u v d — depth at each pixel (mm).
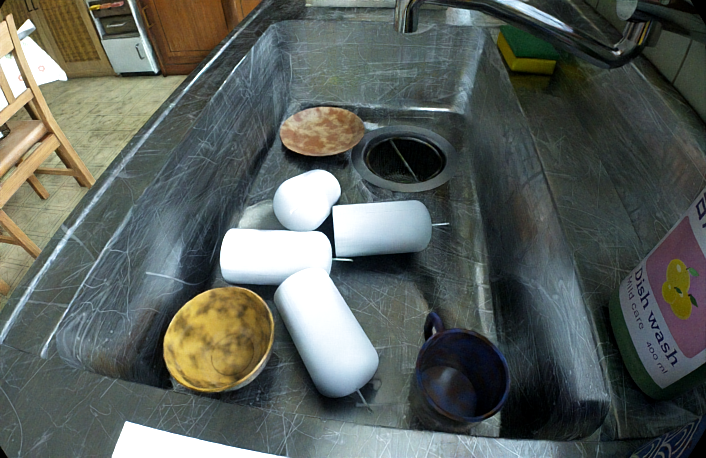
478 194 549
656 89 266
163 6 1918
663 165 255
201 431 196
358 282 457
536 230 341
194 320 382
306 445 192
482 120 574
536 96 433
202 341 388
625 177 306
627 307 211
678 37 254
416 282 455
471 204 543
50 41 2098
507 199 428
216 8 1906
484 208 512
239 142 530
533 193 358
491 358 315
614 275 257
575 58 409
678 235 174
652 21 192
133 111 1975
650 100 271
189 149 406
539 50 454
